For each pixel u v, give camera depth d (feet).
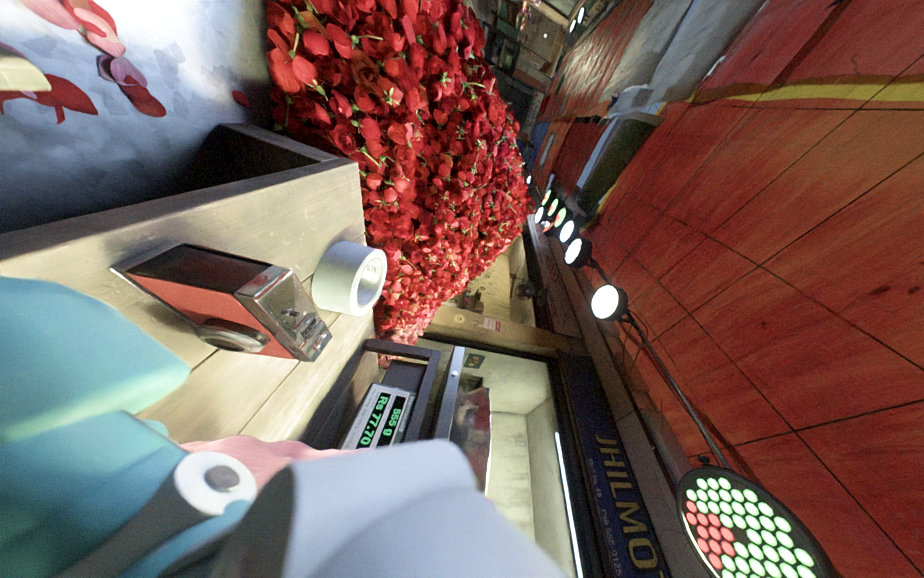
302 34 0.782
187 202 0.422
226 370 0.579
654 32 7.202
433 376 1.554
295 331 0.516
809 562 1.459
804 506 2.456
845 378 2.407
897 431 2.079
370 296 1.108
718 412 3.415
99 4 0.452
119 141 0.518
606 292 4.155
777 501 1.682
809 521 2.395
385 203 1.142
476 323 5.773
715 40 5.138
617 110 8.629
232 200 0.479
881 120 2.637
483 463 1.334
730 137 4.372
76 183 0.477
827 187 2.873
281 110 0.813
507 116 1.777
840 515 2.240
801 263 2.946
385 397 1.337
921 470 1.930
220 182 0.733
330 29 0.780
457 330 5.467
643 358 5.022
